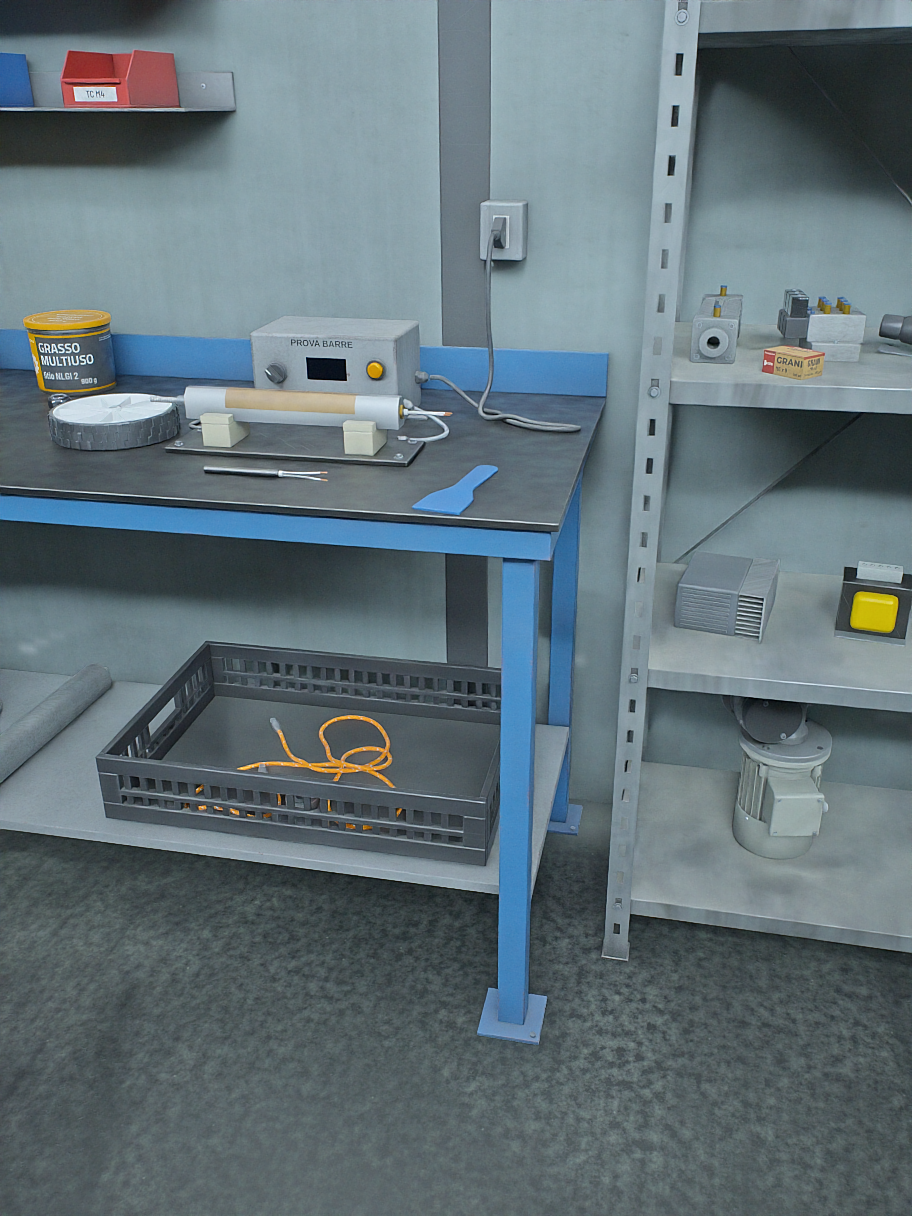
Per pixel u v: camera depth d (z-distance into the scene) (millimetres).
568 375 1732
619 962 1707
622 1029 1584
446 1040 1567
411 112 1647
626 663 1491
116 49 1699
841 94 1521
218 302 1836
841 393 1287
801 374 1310
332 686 2115
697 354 1401
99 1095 1487
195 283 1830
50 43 1716
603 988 1657
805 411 1710
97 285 1868
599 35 1552
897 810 1866
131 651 2180
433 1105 1467
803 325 1406
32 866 1933
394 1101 1473
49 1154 1406
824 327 1404
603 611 1926
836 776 1967
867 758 1940
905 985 1662
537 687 2020
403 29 1602
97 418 1519
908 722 1894
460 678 1891
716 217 1619
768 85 1535
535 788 1756
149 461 1435
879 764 1940
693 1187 1356
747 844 1760
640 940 1751
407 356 1590
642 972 1687
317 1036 1576
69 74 1580
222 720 1934
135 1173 1379
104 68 1668
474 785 1744
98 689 2000
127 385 1825
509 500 1286
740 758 1993
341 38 1624
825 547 1794
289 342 1555
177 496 1306
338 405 1425
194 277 1826
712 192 1606
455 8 1575
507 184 1661
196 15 1654
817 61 1511
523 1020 1579
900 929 1600
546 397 1736
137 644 2170
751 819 1738
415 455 1441
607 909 1675
